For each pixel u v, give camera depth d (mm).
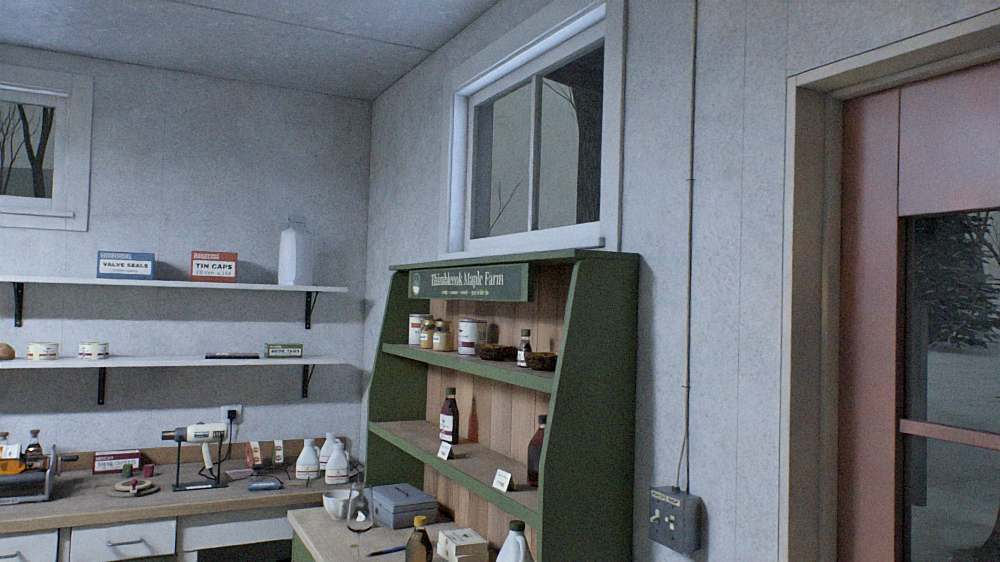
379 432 2558
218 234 3326
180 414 3246
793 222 1286
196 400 3276
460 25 2610
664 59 1620
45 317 3029
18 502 2582
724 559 1397
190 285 3041
